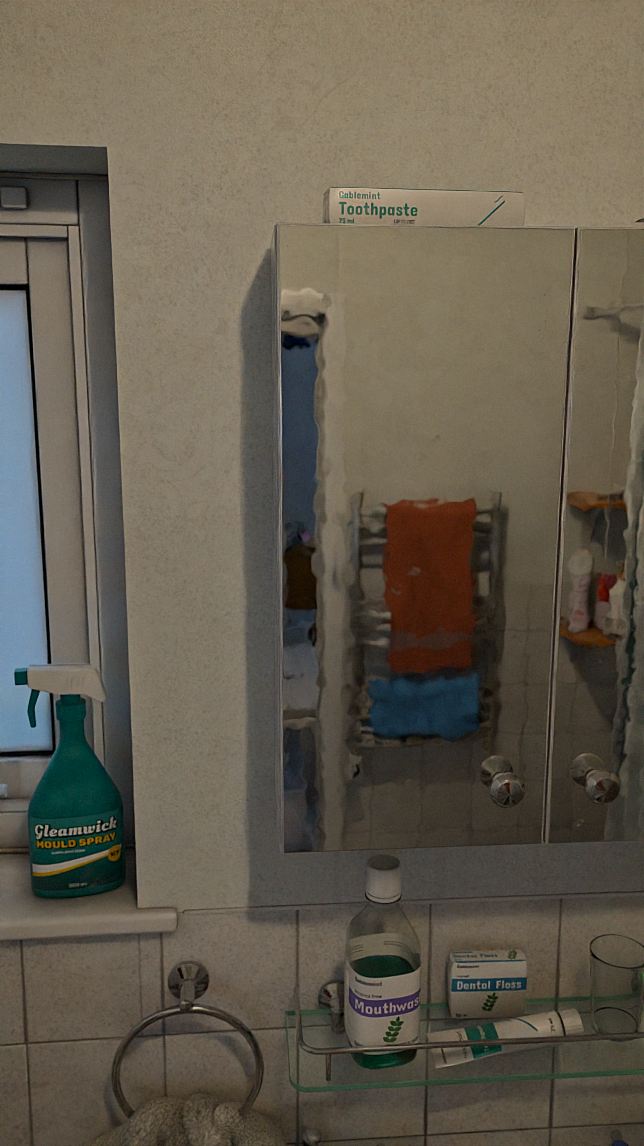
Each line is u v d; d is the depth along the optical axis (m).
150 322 0.966
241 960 1.117
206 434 0.993
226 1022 1.131
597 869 1.133
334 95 0.939
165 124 0.931
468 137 0.957
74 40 0.910
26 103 0.917
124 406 0.981
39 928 1.066
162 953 1.109
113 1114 1.142
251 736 1.063
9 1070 1.119
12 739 1.218
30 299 1.102
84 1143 1.146
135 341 0.969
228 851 1.088
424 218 0.882
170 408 0.985
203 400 0.986
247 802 1.079
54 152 0.958
